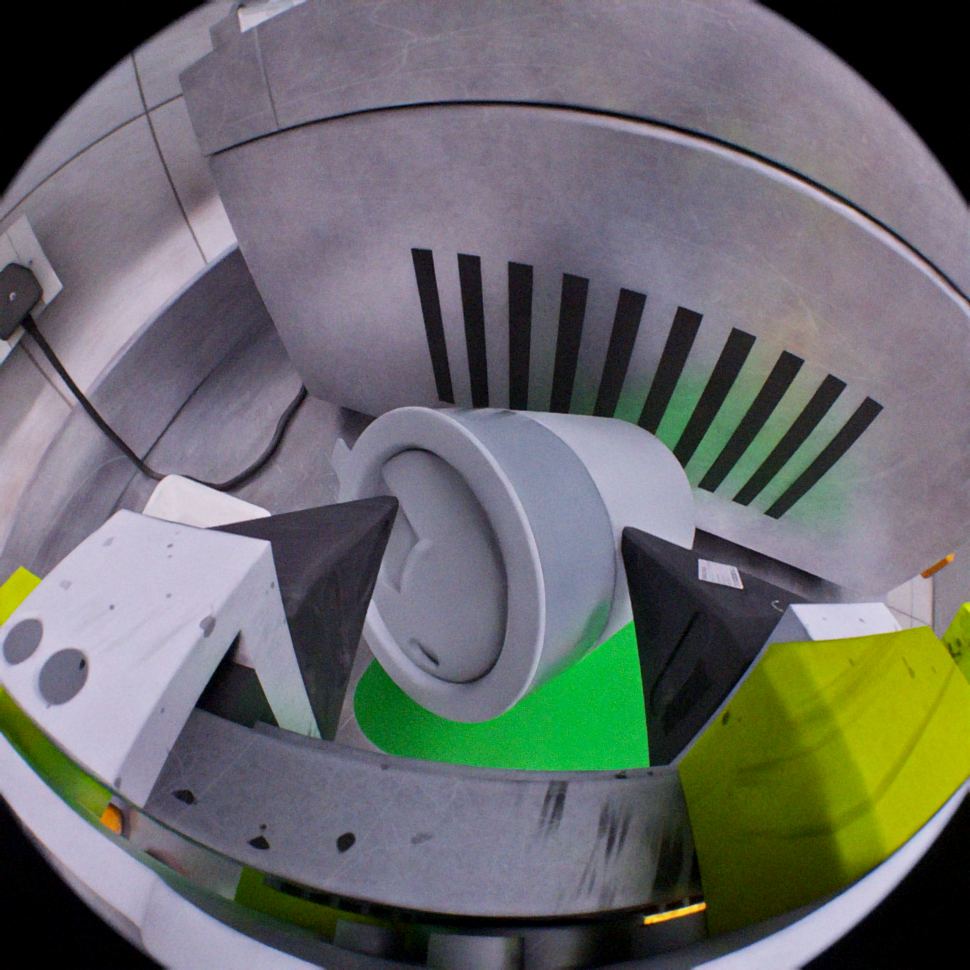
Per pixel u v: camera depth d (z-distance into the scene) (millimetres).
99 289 210
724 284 111
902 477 120
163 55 95
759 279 102
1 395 146
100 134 111
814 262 84
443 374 219
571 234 123
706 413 162
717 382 146
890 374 93
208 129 108
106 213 175
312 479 291
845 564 188
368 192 133
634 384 170
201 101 91
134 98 112
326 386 282
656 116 73
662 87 63
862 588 195
